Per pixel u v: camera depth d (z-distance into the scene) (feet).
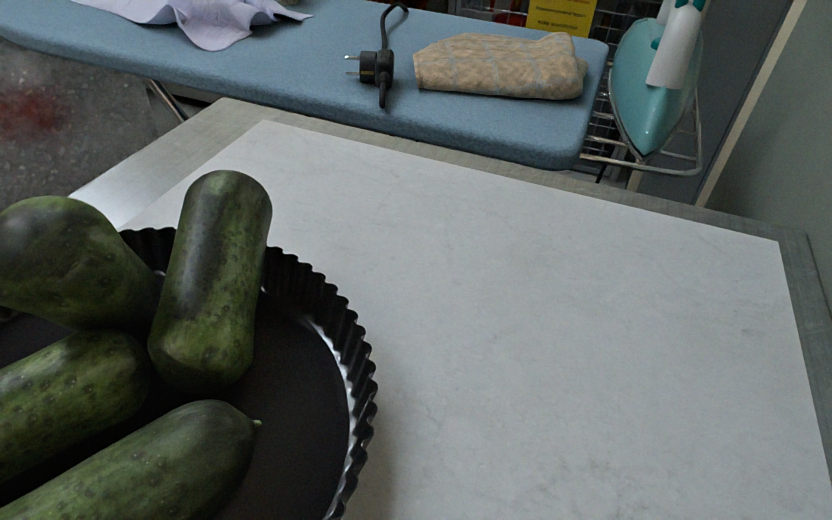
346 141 1.805
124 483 0.740
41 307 0.768
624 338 1.211
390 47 2.497
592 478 0.958
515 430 1.022
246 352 0.983
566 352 1.172
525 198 1.608
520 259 1.397
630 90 2.092
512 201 1.593
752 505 0.937
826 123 1.663
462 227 1.486
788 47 2.227
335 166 1.685
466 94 2.157
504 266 1.373
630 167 1.939
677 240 1.493
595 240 1.473
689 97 2.131
